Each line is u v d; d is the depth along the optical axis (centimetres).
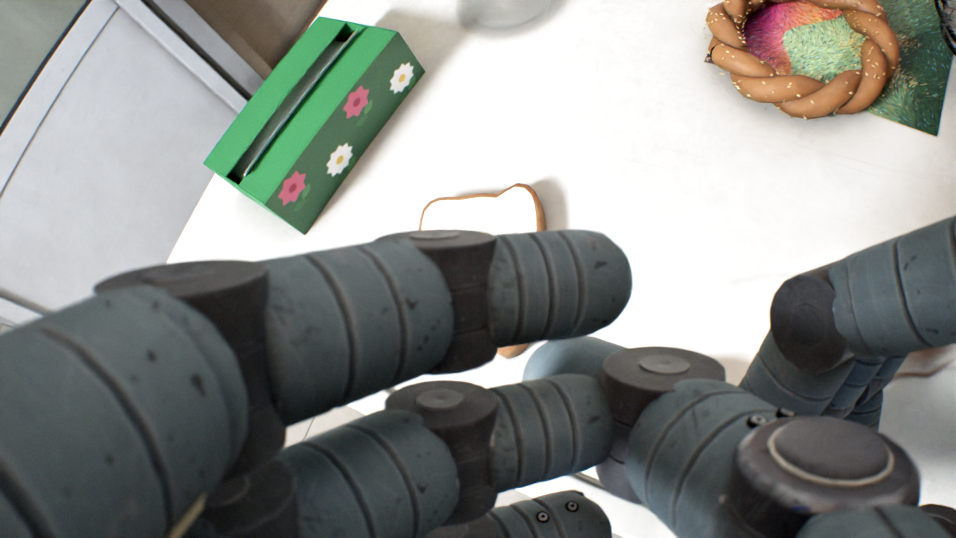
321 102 40.6
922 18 30.3
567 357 15.1
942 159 26.7
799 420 9.0
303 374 8.0
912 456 22.2
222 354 6.5
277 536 7.9
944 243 9.7
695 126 34.0
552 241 12.0
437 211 37.0
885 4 31.8
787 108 30.7
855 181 28.6
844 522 6.3
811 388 14.1
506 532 13.3
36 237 113.6
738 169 31.9
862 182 28.4
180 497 5.1
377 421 11.2
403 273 9.8
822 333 13.2
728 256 30.1
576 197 35.2
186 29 141.2
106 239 132.5
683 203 32.4
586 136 36.7
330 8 54.8
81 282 127.9
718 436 9.9
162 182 144.5
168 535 5.0
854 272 12.2
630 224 33.2
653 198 33.2
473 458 11.6
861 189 28.3
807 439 8.1
